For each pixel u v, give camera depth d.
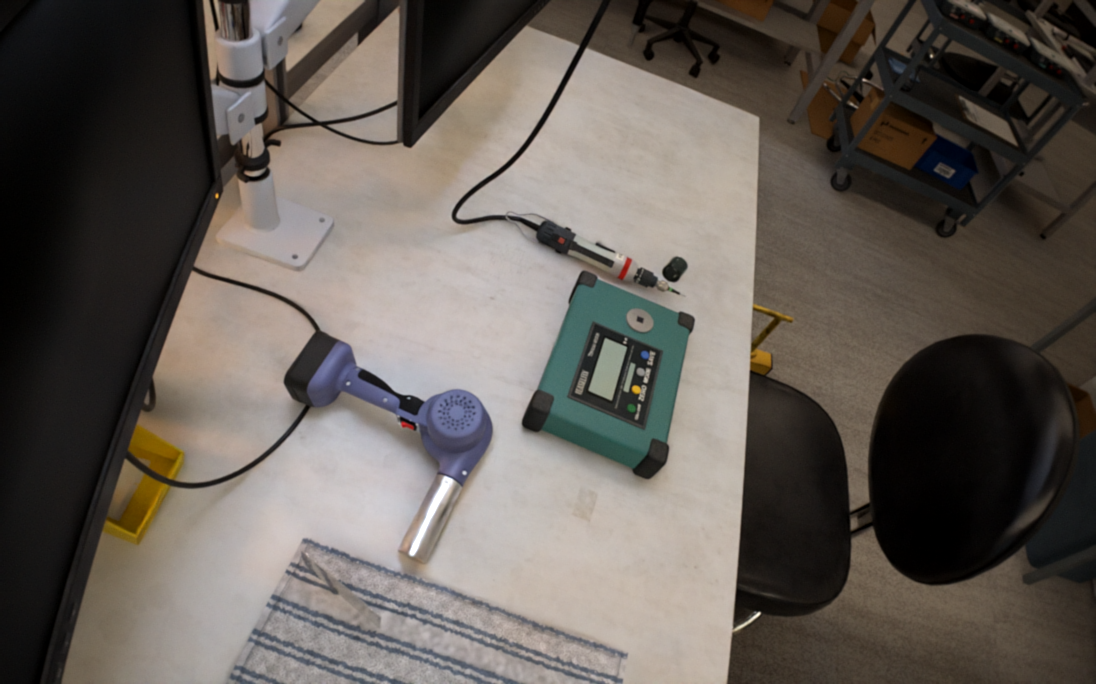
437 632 0.651
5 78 0.231
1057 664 1.712
